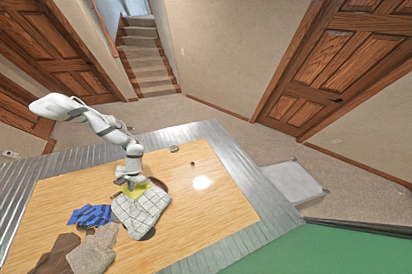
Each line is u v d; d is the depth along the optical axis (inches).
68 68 81.20
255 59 62.05
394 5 34.95
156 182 32.10
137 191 28.02
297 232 24.58
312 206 57.12
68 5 59.09
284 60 55.04
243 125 94.59
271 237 25.70
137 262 22.57
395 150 56.33
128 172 24.21
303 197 47.19
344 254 14.90
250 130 91.00
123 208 26.29
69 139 80.00
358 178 67.40
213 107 108.71
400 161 58.34
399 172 62.02
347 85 52.66
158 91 114.91
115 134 20.80
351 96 54.31
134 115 98.91
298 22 45.00
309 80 58.75
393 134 52.64
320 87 58.59
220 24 59.65
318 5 39.55
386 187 64.40
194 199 30.16
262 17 49.47
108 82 92.30
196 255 23.82
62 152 38.36
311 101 64.88
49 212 27.43
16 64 69.25
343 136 64.78
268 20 49.11
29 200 28.93
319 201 58.70
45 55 72.86
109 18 107.52
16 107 69.47
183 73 99.68
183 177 33.90
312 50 51.11
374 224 16.29
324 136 70.68
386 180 67.09
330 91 57.34
